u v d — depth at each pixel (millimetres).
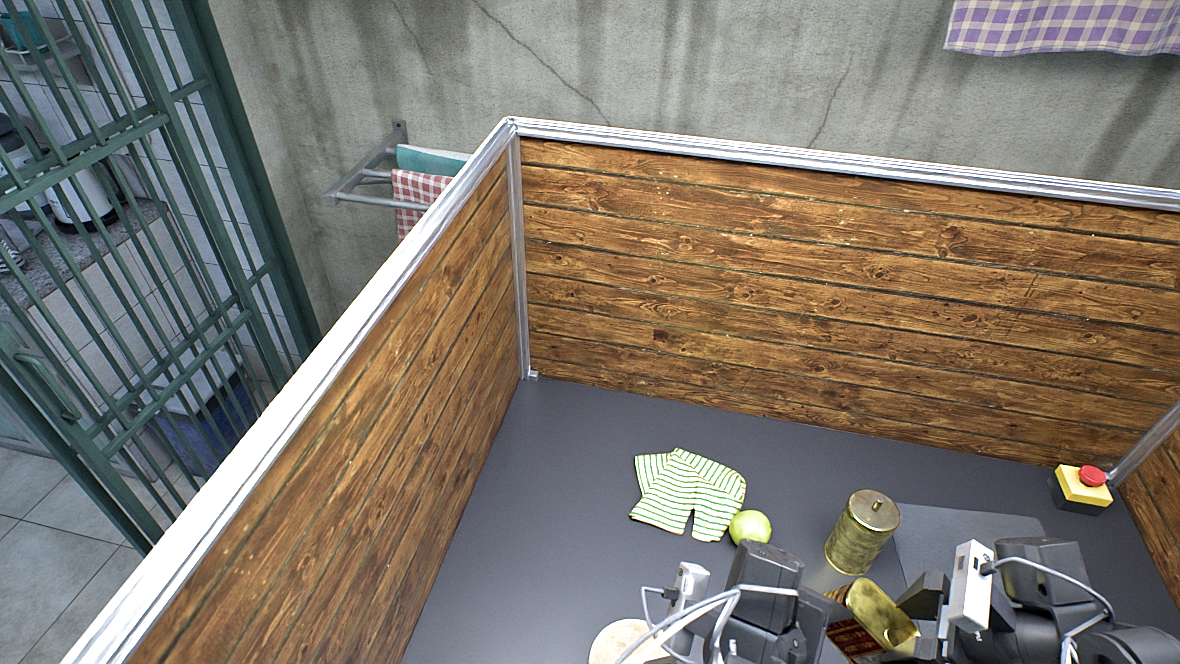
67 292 1321
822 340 1172
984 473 1235
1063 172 1401
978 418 1207
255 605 565
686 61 1433
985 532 1133
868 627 752
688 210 1060
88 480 1437
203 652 506
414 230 763
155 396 1476
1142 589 1059
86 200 1231
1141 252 934
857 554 1027
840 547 1047
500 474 1214
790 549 1104
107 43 1748
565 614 1012
